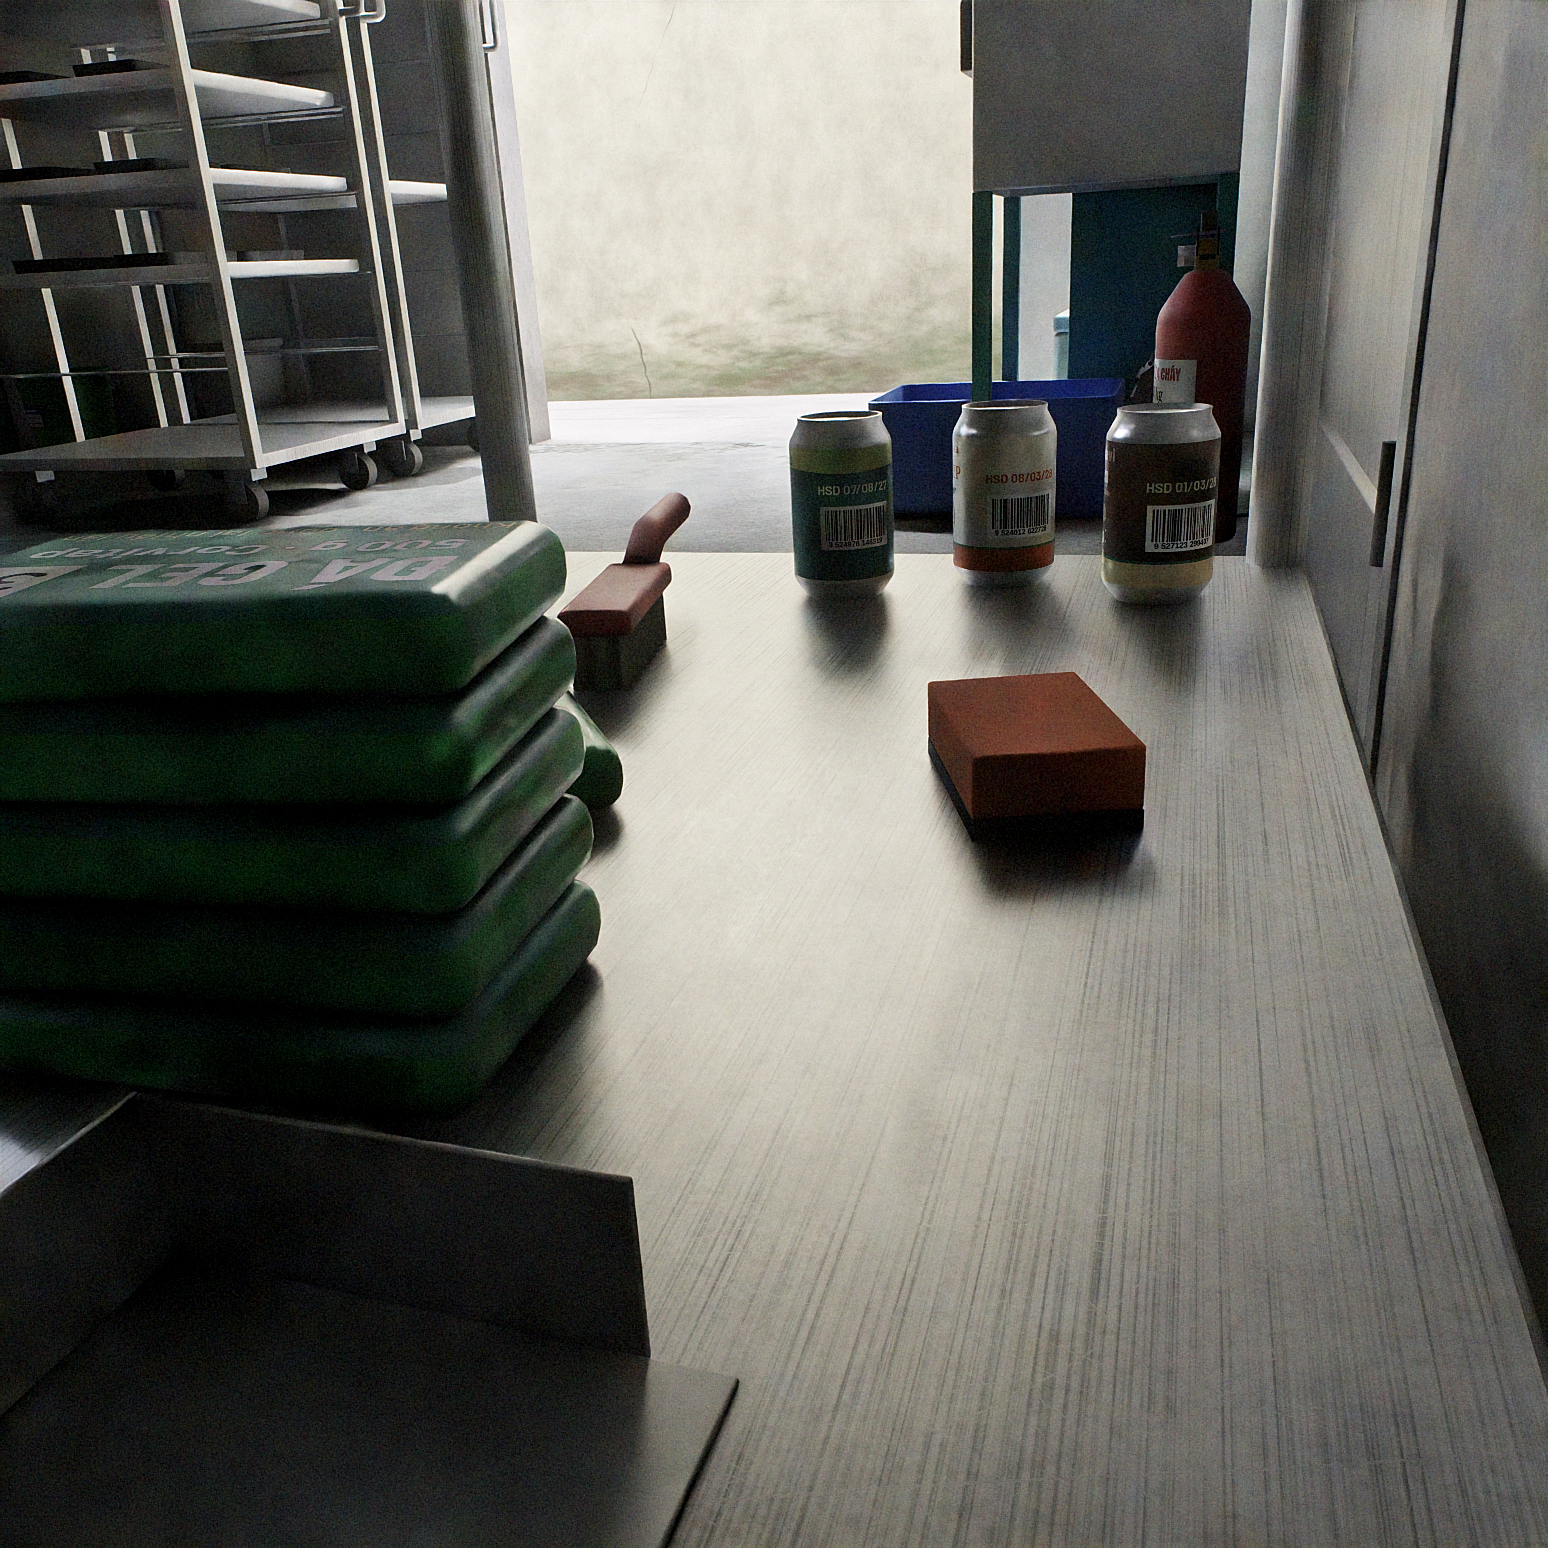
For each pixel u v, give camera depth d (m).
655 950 0.448
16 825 0.361
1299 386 0.870
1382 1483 0.245
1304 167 0.827
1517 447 0.630
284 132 3.630
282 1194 0.298
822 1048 0.387
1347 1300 0.286
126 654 0.337
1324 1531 0.236
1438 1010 0.393
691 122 4.475
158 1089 0.386
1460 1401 0.261
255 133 3.654
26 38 3.745
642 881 0.499
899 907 0.468
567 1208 0.272
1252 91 2.972
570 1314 0.282
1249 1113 0.348
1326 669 0.695
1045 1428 0.259
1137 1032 0.387
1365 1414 0.259
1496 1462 0.248
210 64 3.622
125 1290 0.304
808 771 0.597
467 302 1.009
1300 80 0.813
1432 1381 0.265
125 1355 0.288
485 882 0.357
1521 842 0.581
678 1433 0.260
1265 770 0.569
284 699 0.347
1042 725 0.534
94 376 3.851
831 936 0.451
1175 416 0.791
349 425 3.074
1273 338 0.869
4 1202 0.272
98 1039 0.376
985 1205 0.320
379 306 2.984
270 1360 0.284
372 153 2.950
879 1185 0.329
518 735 0.376
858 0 4.209
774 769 0.602
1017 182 2.127
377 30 3.465
